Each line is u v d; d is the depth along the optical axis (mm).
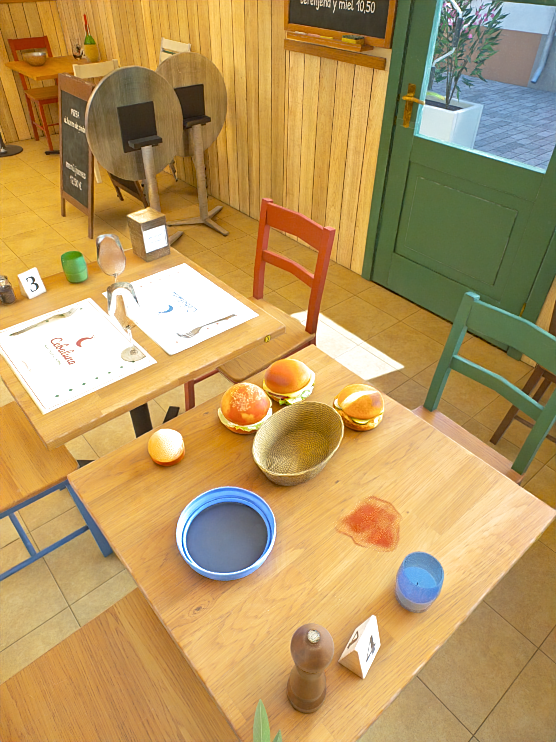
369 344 2610
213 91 3271
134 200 3973
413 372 2447
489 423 2196
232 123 3466
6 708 982
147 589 872
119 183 3749
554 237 2135
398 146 2543
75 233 3533
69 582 1644
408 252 2788
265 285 3036
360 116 2643
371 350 2573
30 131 5079
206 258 3280
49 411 1191
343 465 1079
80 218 3717
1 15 4477
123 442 2095
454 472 1067
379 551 929
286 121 3067
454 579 890
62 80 3245
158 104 2899
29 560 1509
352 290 3003
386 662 788
